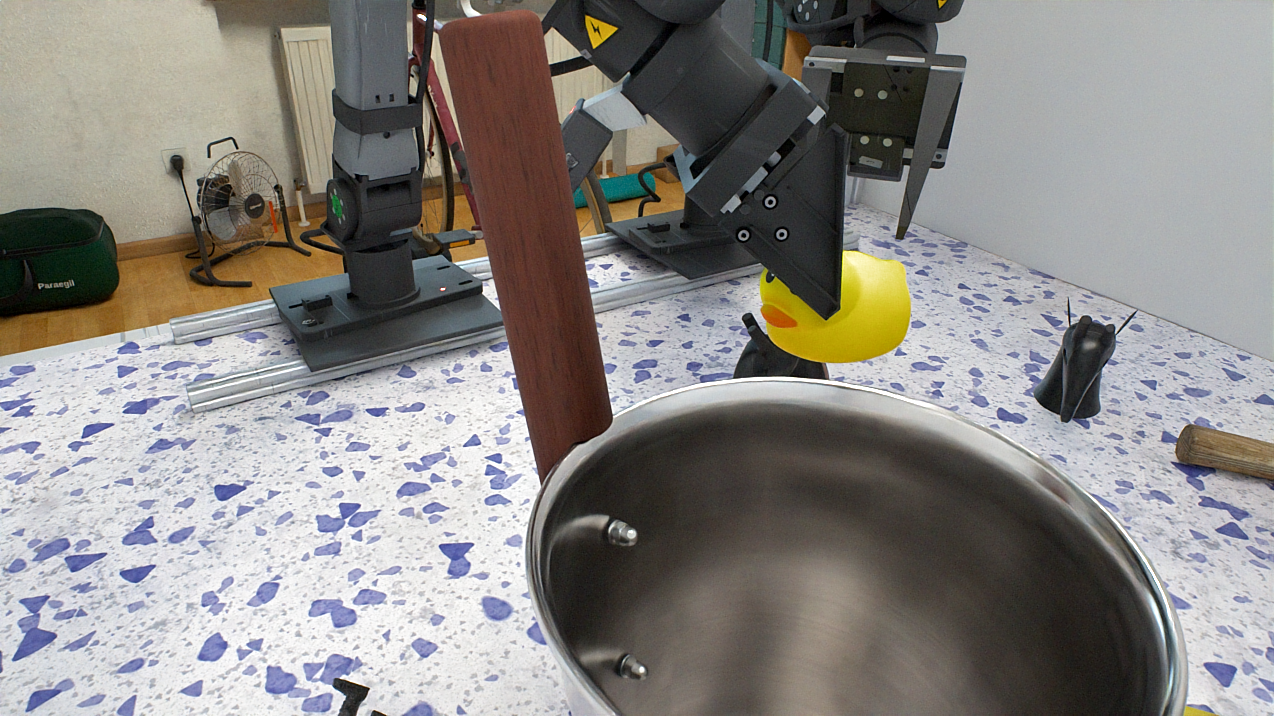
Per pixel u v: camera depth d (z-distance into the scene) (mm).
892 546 352
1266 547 548
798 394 342
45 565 507
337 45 624
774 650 399
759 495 362
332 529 542
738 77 387
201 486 579
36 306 2367
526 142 257
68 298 2373
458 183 3421
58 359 732
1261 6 722
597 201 1621
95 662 444
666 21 373
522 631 470
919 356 775
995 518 311
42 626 465
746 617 391
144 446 619
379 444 629
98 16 2437
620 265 956
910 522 344
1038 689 291
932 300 889
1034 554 296
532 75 253
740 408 342
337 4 601
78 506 557
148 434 633
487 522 552
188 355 744
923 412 327
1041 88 912
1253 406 708
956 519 328
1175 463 631
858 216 1131
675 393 331
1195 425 621
